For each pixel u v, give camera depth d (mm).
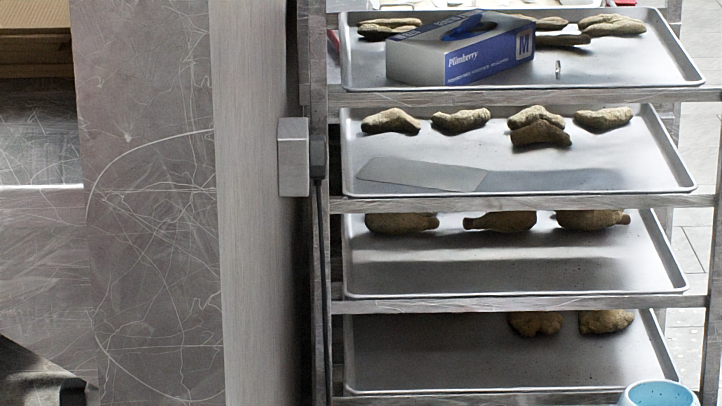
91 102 972
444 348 2735
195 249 1011
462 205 2429
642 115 2795
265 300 1739
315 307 2463
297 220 3669
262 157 1722
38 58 1268
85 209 999
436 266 2641
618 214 2762
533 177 2547
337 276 3453
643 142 2684
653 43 2627
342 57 2497
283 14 2714
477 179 2537
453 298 2504
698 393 2562
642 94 2369
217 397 1051
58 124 1175
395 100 2363
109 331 1031
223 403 1053
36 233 1158
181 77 968
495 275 2608
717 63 5850
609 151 2647
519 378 2639
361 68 2522
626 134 2719
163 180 993
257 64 1634
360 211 2429
